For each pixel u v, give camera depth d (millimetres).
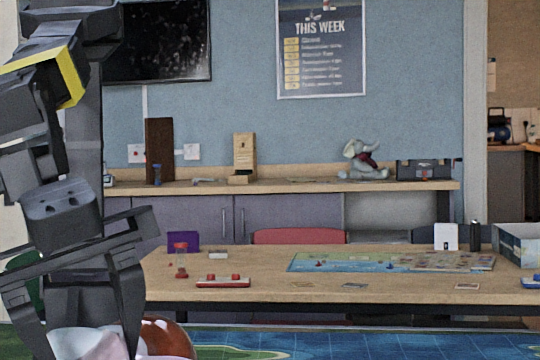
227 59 4651
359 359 1150
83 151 977
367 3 4475
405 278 2503
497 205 7415
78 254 656
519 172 7356
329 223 4097
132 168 4791
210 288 2457
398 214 4515
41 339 648
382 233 4393
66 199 571
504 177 7384
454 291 2301
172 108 4738
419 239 3352
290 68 4570
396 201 4512
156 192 4235
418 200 4488
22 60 707
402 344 1217
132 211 660
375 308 2372
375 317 4586
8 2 3168
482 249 2968
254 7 4597
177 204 4244
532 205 7267
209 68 4606
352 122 4542
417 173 4079
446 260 2718
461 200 4461
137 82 4695
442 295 2277
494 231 2933
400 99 4481
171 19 4626
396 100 4486
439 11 4406
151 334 726
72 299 950
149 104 4763
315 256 2916
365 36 4479
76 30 839
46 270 654
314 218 4109
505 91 7867
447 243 2978
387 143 4513
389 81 4485
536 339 1216
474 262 2666
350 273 2610
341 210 4097
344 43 4501
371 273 2598
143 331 732
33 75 663
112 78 4723
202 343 1259
